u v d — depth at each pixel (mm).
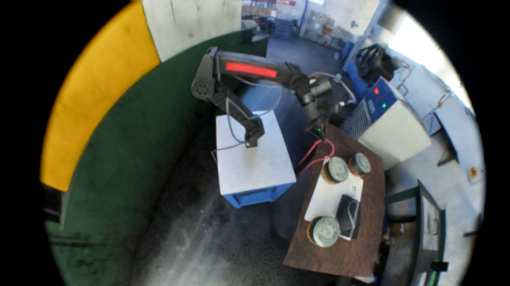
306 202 471
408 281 235
